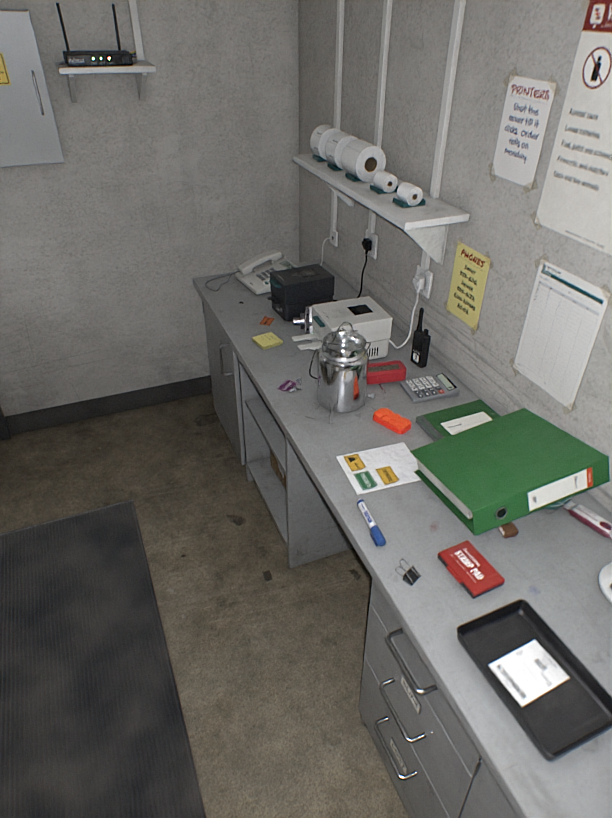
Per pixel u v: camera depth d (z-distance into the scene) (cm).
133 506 238.6
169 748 163.4
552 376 141.8
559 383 140.1
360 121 201.1
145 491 246.5
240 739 166.0
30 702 173.8
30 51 194.9
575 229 126.0
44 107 204.4
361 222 216.2
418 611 112.1
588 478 121.8
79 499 242.5
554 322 137.3
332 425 159.6
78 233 239.7
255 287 227.3
